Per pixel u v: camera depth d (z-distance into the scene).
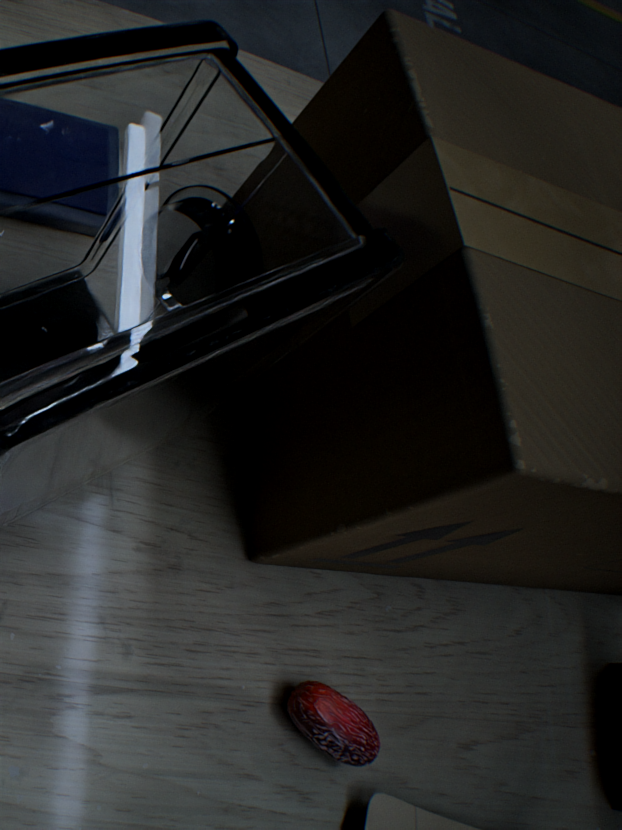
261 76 0.411
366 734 0.258
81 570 0.275
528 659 0.317
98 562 0.277
